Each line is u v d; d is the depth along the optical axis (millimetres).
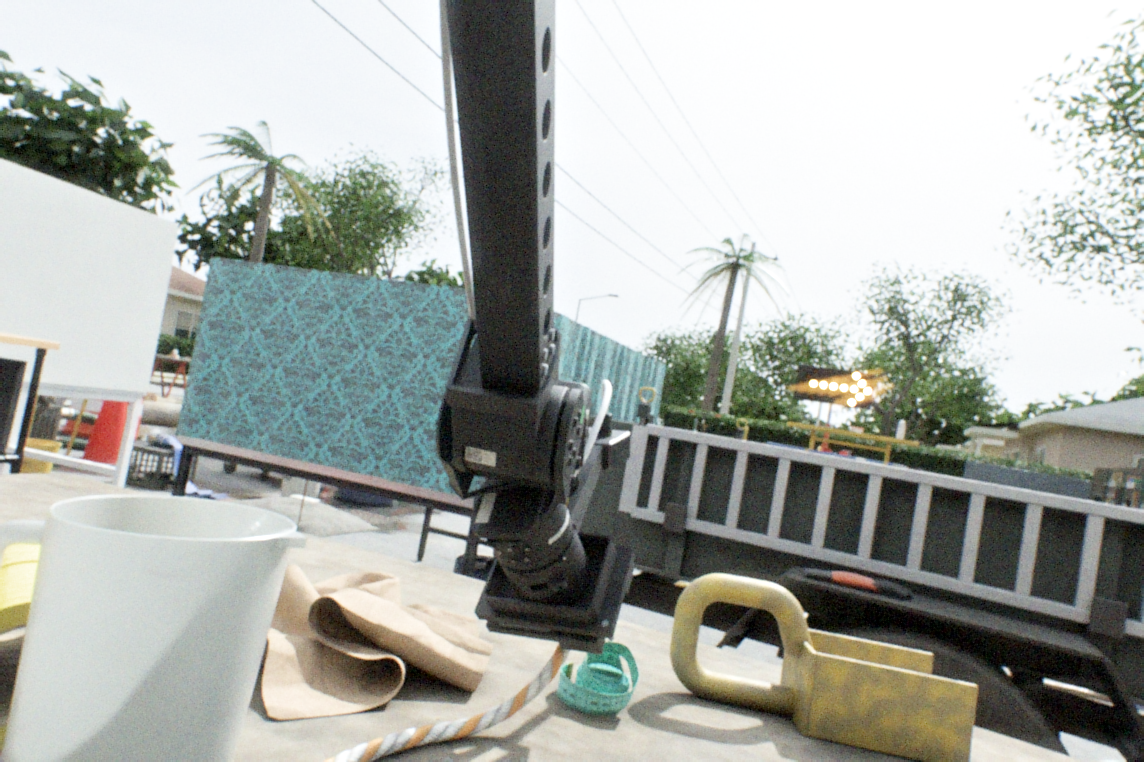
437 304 2649
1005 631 1763
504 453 432
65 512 409
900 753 678
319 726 540
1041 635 1794
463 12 280
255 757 488
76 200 4400
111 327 4696
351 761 483
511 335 386
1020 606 1937
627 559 572
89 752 363
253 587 393
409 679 647
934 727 677
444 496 2598
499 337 389
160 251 4921
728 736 648
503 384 413
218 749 398
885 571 2048
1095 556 1896
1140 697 1909
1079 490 9627
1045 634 1817
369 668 640
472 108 305
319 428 2786
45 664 366
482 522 495
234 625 388
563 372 2968
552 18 301
